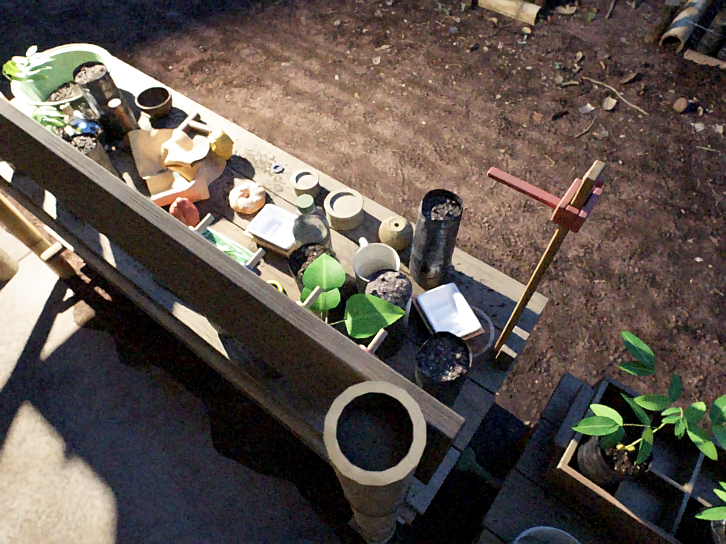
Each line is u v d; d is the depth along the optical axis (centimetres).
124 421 149.9
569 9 265.2
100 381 157.3
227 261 38.7
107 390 155.5
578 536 89.7
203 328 97.9
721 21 224.7
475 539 93.2
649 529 80.0
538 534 85.8
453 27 259.4
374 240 108.5
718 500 89.6
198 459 143.1
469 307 92.9
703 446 63.3
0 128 56.0
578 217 53.6
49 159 49.9
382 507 35.5
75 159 45.7
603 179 57.1
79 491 139.2
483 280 101.8
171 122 132.2
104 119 123.3
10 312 172.4
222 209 114.7
